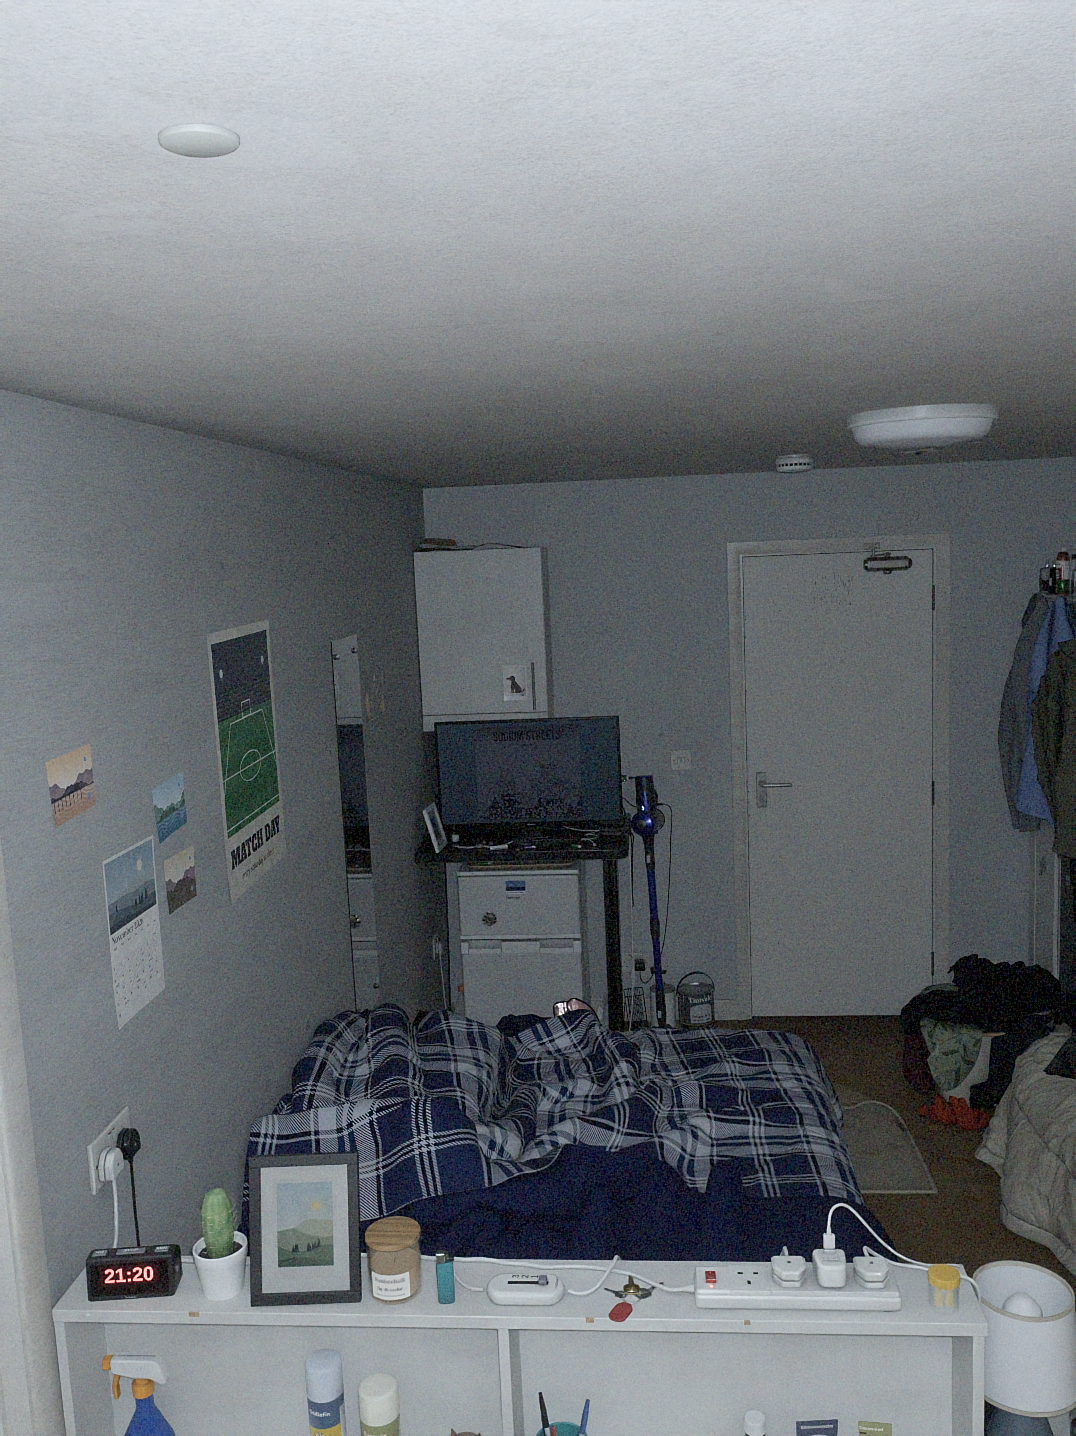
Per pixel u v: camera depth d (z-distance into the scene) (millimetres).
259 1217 1796
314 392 1971
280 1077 2979
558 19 616
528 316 1403
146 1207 2196
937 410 2589
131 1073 2152
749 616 5046
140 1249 1830
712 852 5197
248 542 2863
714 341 1638
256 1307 1786
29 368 1613
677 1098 3252
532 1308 1755
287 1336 1907
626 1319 1723
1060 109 782
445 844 4755
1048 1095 3591
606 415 2518
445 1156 2576
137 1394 1869
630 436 3037
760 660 5068
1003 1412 1922
